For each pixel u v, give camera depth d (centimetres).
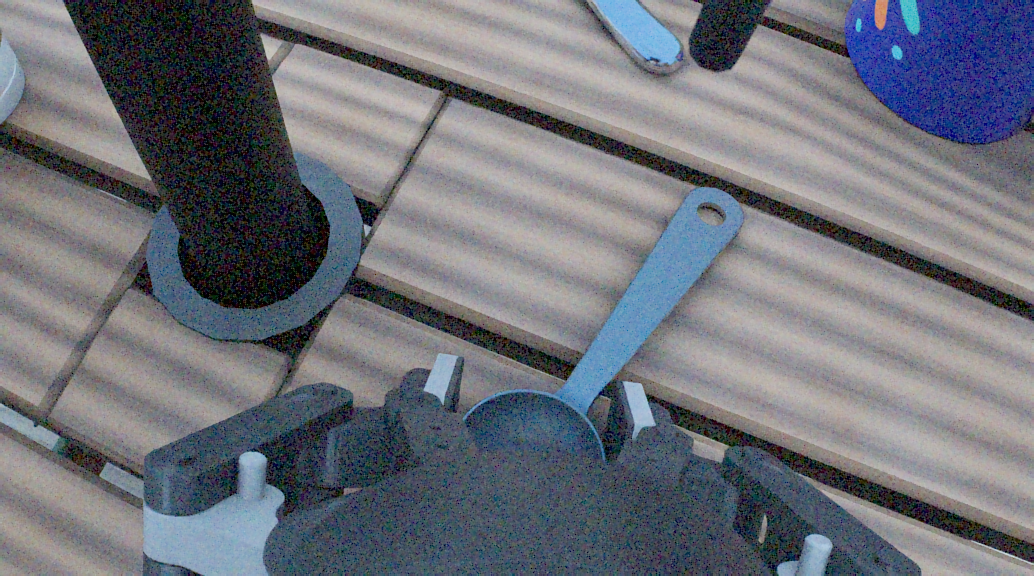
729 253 27.8
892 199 29.0
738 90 30.7
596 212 28.2
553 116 30.2
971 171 29.7
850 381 26.0
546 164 29.0
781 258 27.8
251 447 15.7
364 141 29.1
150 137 19.7
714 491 18.9
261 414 17.3
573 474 10.2
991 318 27.1
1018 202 29.2
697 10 32.4
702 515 10.5
